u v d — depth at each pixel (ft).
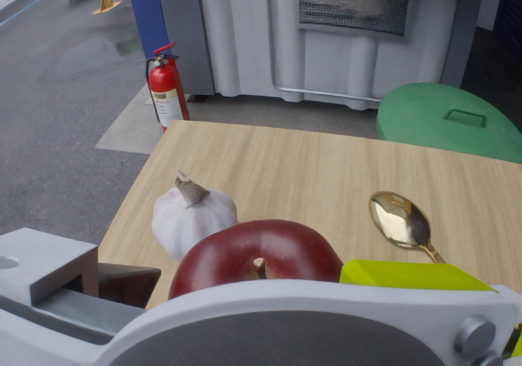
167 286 0.684
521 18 6.776
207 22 4.724
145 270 0.358
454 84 4.255
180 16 4.614
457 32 3.650
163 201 0.670
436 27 3.733
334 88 5.093
